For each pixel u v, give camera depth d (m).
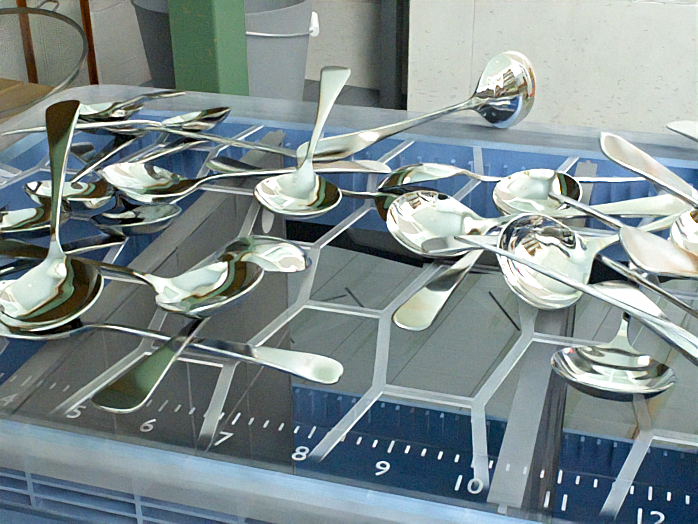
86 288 0.504
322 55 1.987
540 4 1.620
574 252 0.529
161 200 0.606
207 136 0.690
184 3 1.068
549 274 0.472
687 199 0.424
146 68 2.012
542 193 0.622
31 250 0.534
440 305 0.503
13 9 1.130
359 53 1.948
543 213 0.571
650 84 1.618
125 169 0.636
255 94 1.535
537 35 1.644
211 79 1.093
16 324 0.486
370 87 1.967
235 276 0.500
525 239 0.527
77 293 0.505
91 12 1.848
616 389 0.416
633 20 1.583
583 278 0.523
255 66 1.510
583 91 1.658
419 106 1.766
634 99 1.636
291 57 1.547
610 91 1.644
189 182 0.633
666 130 1.641
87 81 1.890
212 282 0.502
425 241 0.538
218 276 0.503
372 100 1.907
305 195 0.628
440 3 1.674
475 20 1.667
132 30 1.950
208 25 1.066
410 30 1.711
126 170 0.637
